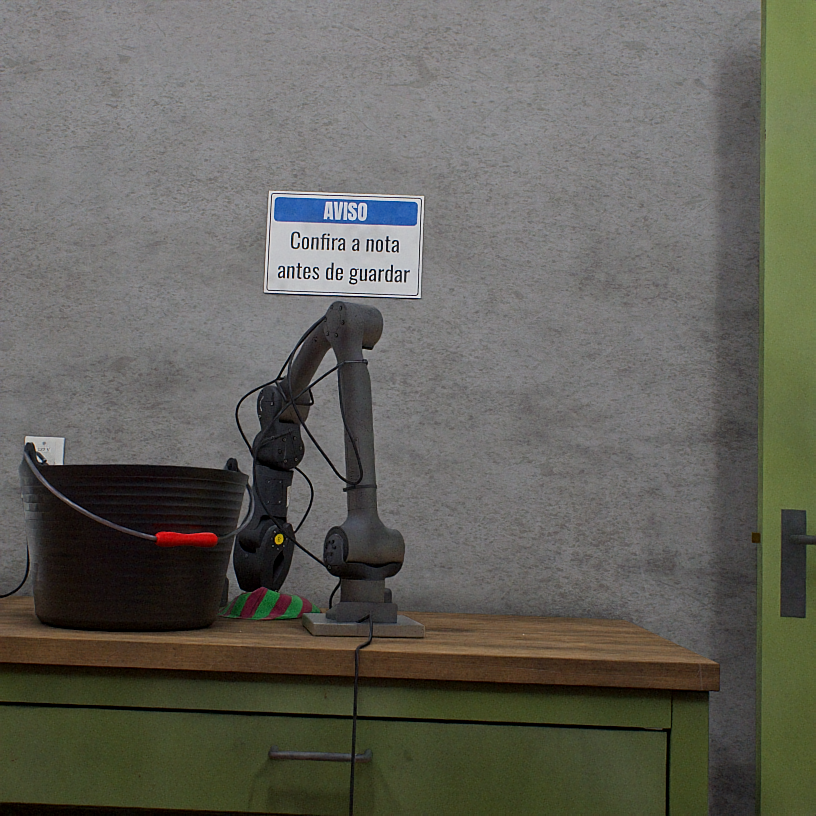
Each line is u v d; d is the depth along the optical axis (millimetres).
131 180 2153
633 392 2105
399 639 1563
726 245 2130
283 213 2141
